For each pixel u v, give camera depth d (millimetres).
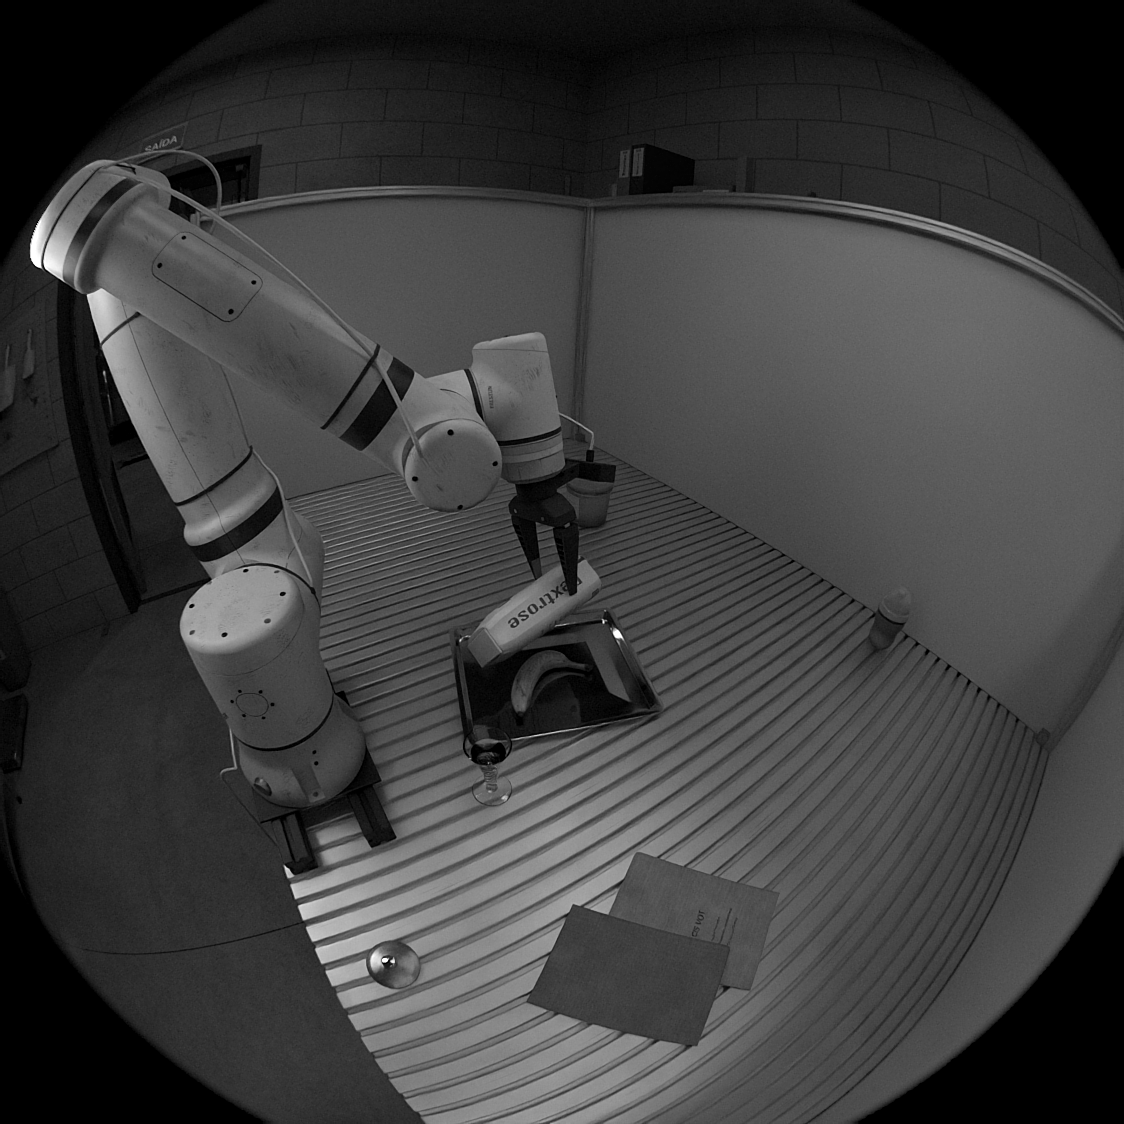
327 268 1130
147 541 2504
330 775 572
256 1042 589
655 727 785
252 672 453
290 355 366
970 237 556
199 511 514
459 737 749
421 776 681
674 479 1555
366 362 408
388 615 989
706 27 1108
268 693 476
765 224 976
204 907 915
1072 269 580
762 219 976
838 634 993
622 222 1362
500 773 700
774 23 868
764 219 971
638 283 1408
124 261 245
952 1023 185
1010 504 704
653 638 972
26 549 1361
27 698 1268
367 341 419
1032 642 698
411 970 427
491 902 535
